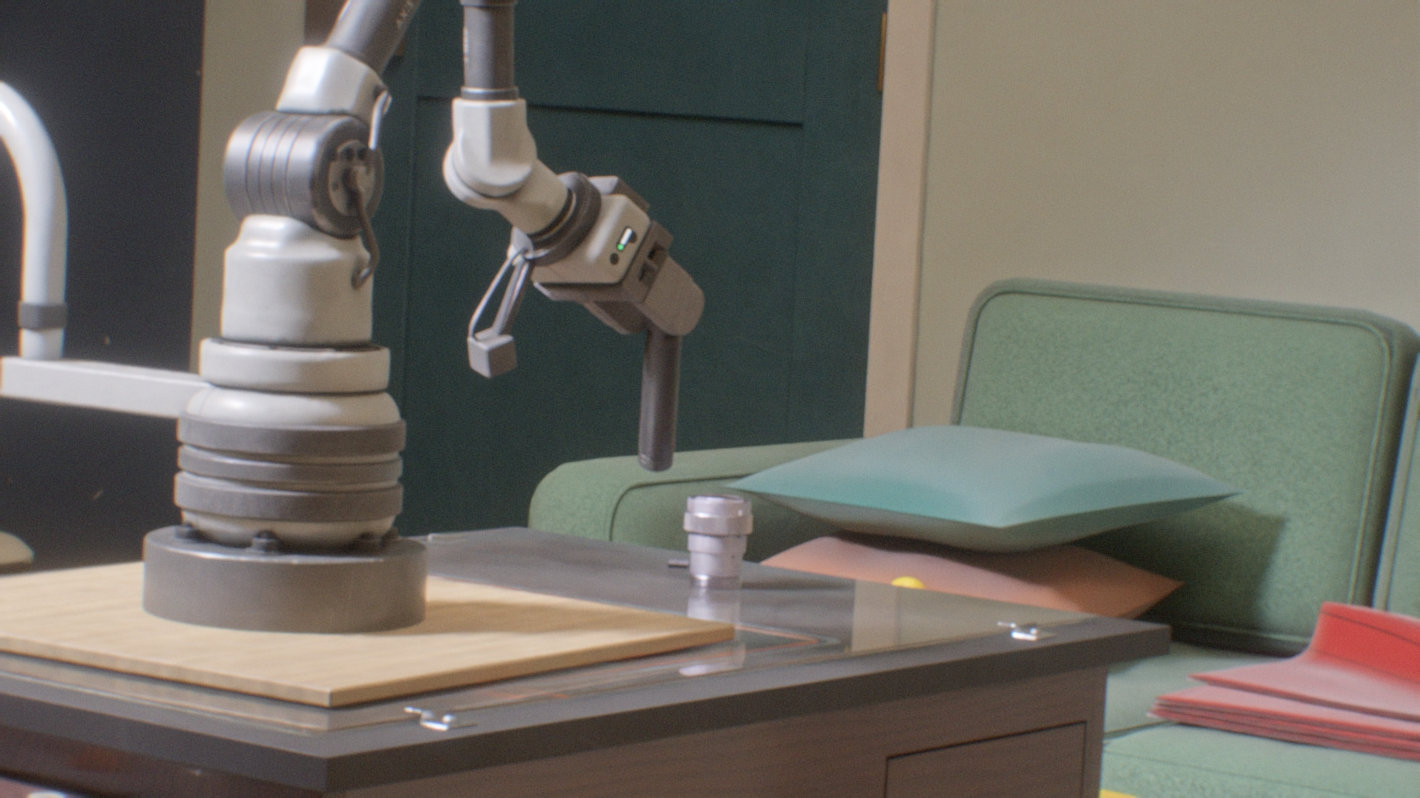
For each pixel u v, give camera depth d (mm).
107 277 5444
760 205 4998
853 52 4891
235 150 2569
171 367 5554
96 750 2362
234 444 2537
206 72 5542
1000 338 4436
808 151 4938
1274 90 4545
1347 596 4178
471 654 2482
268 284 2549
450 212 5303
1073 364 4370
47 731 2342
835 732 2633
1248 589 4218
